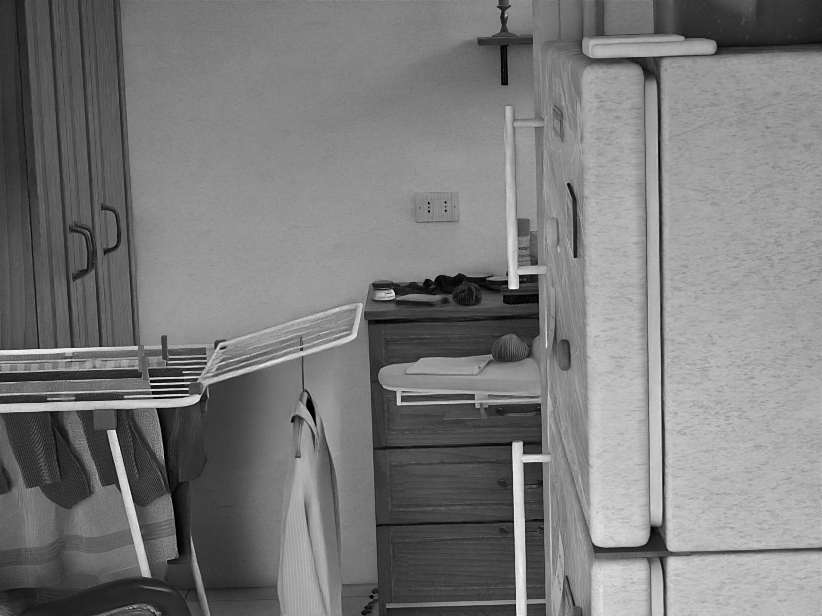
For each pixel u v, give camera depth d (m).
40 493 3.573
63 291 4.148
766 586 1.613
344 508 5.274
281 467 5.256
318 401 5.223
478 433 4.782
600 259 1.567
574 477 1.786
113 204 4.826
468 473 4.803
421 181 5.117
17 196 3.907
